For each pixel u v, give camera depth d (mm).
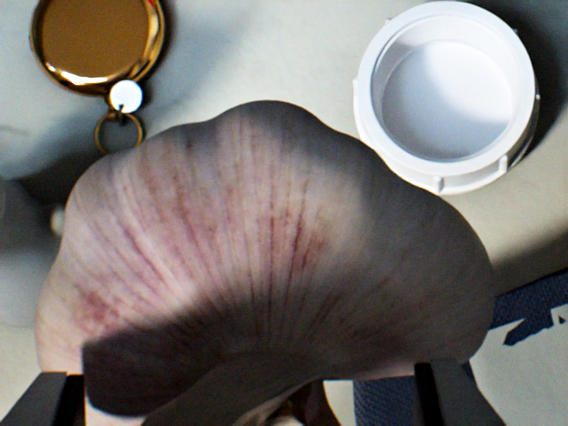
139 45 552
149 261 196
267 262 196
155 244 196
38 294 508
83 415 191
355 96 541
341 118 557
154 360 195
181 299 194
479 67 555
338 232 198
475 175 522
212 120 210
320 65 562
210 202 197
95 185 206
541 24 567
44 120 556
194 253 195
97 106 557
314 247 197
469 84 554
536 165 554
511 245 547
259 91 559
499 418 182
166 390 196
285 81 560
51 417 180
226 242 196
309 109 558
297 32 565
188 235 195
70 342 199
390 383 476
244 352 189
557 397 469
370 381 479
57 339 200
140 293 196
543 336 477
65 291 201
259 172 200
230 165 201
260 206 198
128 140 554
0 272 492
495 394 469
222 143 204
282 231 198
